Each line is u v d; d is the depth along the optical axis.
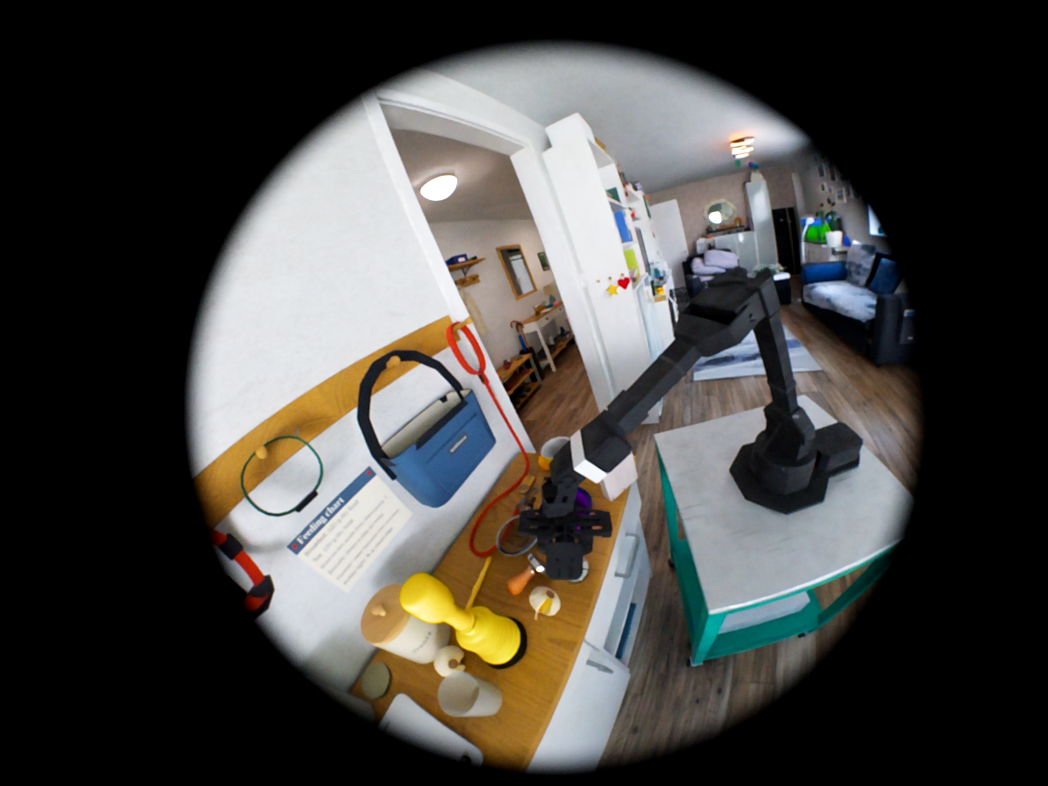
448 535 0.654
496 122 0.881
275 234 0.317
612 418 0.321
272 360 0.342
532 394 3.343
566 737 0.325
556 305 3.942
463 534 0.663
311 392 0.393
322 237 0.401
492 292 3.146
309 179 0.347
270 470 0.320
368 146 0.444
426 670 0.364
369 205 0.481
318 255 0.400
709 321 0.274
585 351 1.716
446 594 0.294
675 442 0.666
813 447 0.394
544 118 1.170
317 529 0.385
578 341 1.692
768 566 0.336
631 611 0.901
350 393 0.459
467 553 0.603
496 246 3.230
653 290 2.211
